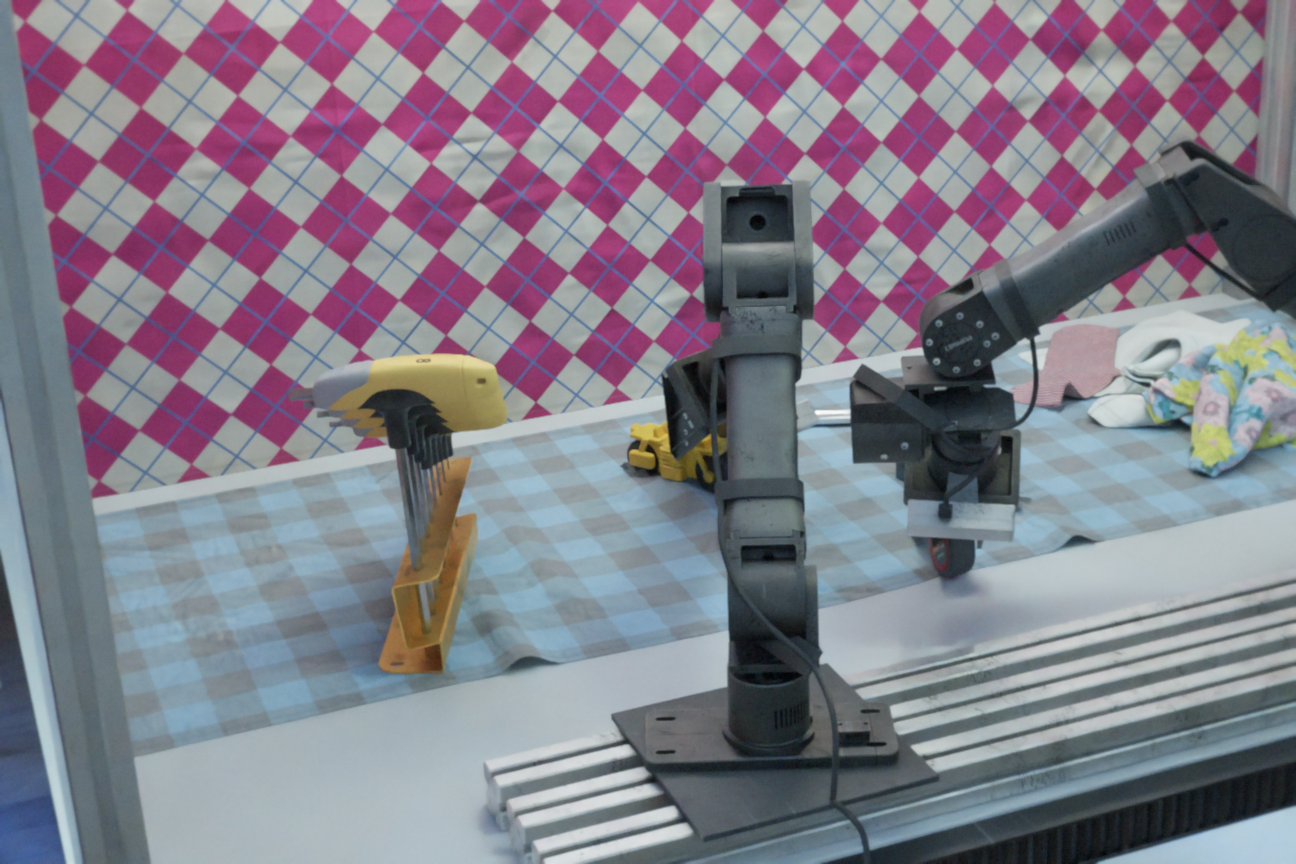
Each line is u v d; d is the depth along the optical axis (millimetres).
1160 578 1856
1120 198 1639
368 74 2084
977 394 1698
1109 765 1560
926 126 2343
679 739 1525
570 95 2172
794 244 1633
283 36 2040
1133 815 1533
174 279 2083
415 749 1636
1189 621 1699
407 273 2173
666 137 2229
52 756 1276
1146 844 1544
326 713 1696
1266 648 1660
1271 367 2146
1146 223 1615
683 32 2194
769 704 1486
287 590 1910
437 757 1623
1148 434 2165
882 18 2275
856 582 1874
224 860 1502
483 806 1555
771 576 1481
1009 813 1520
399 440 1686
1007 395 1695
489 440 2232
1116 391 2240
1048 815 1515
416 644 1746
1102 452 2126
